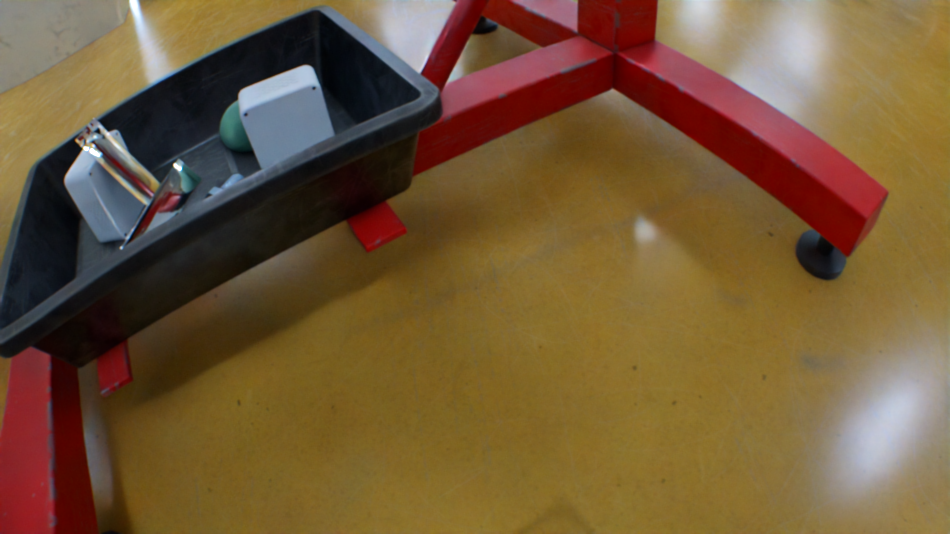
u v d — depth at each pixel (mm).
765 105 560
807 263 535
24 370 382
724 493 395
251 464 447
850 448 395
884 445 387
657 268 566
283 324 556
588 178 673
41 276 378
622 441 441
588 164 691
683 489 404
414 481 432
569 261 583
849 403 427
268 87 445
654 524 387
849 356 462
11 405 354
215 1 1457
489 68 645
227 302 583
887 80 846
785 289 529
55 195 475
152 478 431
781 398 446
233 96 580
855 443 397
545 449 443
